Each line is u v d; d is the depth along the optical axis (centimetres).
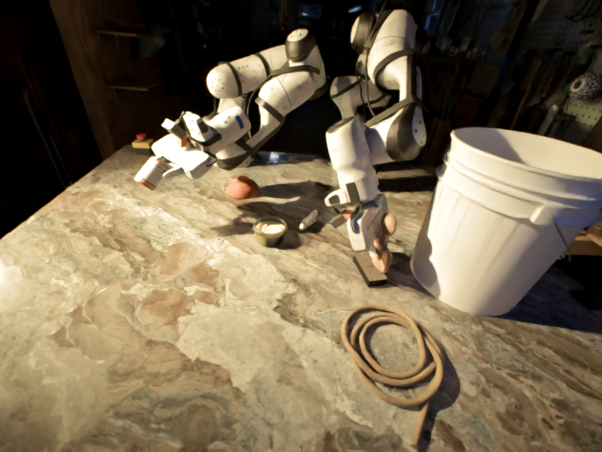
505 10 290.6
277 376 48.9
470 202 54.4
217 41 646.0
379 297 66.5
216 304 60.6
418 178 131.0
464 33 355.8
